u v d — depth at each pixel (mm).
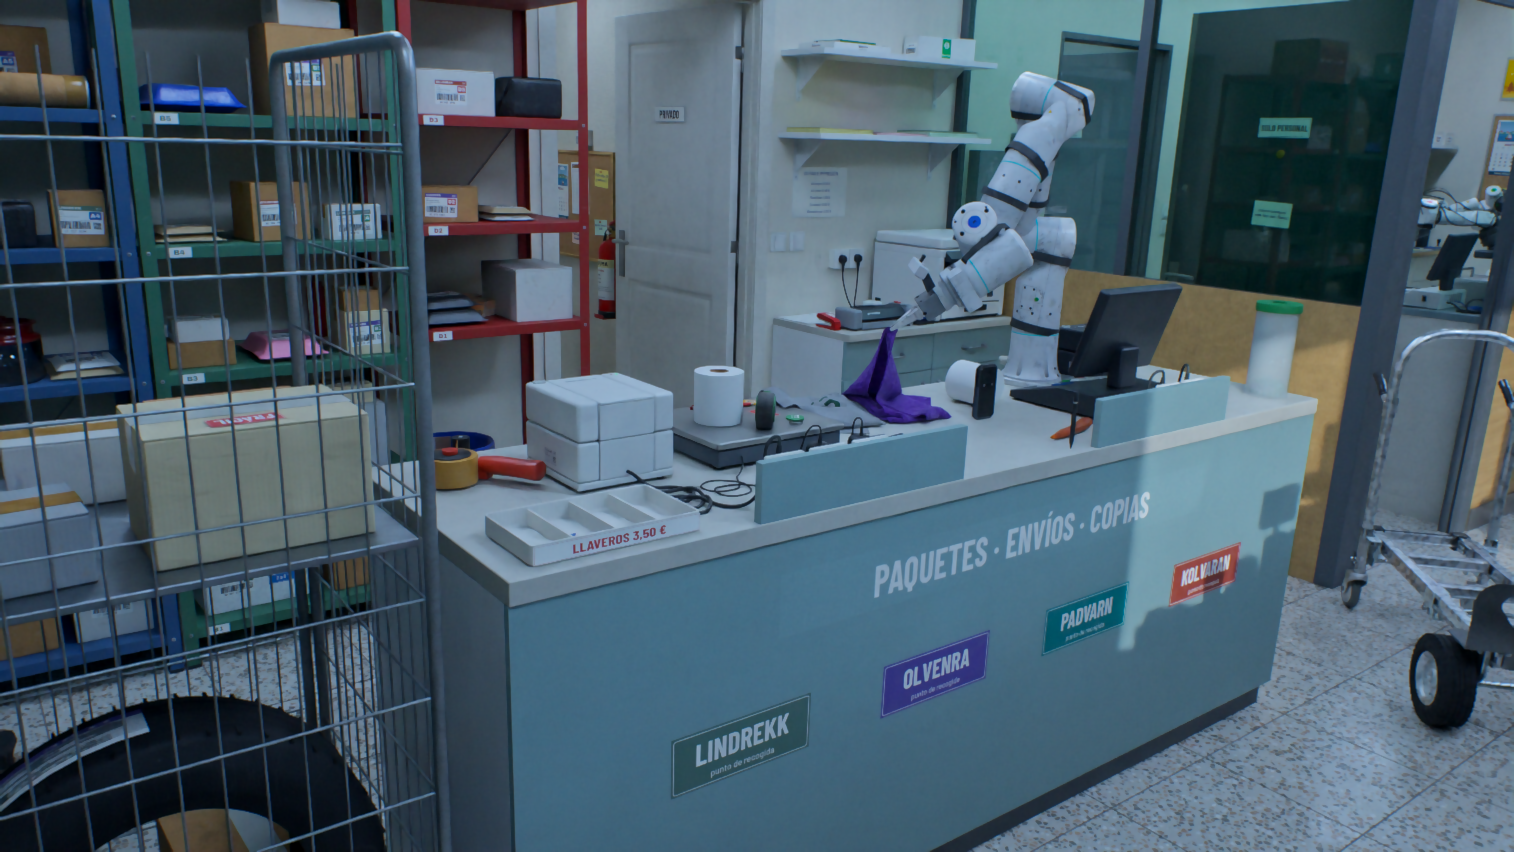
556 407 1966
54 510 1297
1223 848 2490
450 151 3747
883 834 2211
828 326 4506
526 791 1663
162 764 1399
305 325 3590
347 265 3622
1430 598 3288
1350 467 3892
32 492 1355
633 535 1706
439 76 3268
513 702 1613
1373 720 3077
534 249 4013
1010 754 2418
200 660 3175
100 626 3059
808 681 1979
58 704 2954
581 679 1677
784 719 1963
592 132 5723
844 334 4384
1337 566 3987
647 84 4955
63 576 1293
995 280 2441
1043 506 2285
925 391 2847
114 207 3189
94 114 2726
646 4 5176
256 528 1410
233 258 3415
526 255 3993
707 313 4852
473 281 3901
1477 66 7691
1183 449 2563
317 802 1531
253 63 3079
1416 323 4723
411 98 1339
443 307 3445
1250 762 2846
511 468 1972
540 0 3461
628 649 1718
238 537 1399
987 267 2429
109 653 3027
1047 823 2563
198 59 1202
